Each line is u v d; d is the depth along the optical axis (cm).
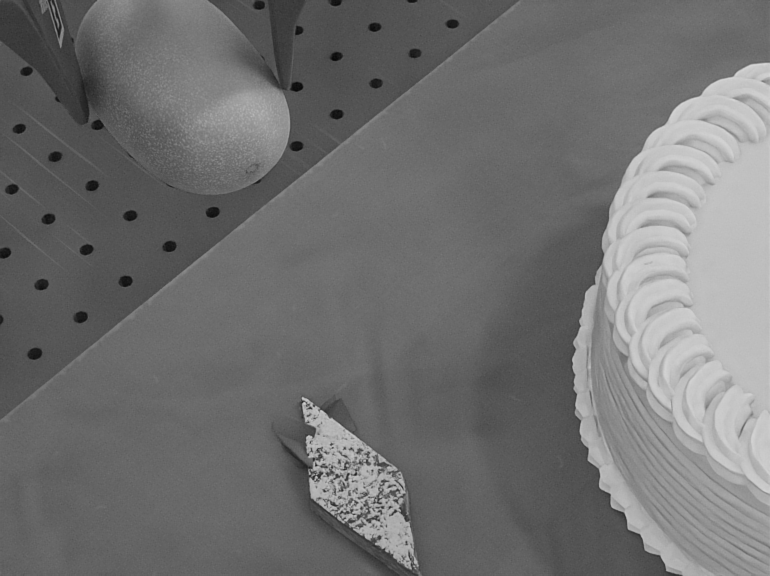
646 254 72.0
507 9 90.8
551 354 78.9
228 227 83.8
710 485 68.1
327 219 83.6
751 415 68.4
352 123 87.0
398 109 87.2
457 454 76.2
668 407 68.1
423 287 81.2
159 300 81.5
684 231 73.4
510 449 76.2
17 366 79.9
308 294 81.3
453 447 76.4
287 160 85.9
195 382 78.9
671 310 69.9
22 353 80.3
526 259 81.8
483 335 79.6
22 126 88.2
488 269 81.6
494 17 90.5
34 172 86.2
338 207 84.0
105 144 87.0
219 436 77.3
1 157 86.9
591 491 74.9
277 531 74.5
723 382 69.1
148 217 84.3
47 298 82.0
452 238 82.7
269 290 81.5
